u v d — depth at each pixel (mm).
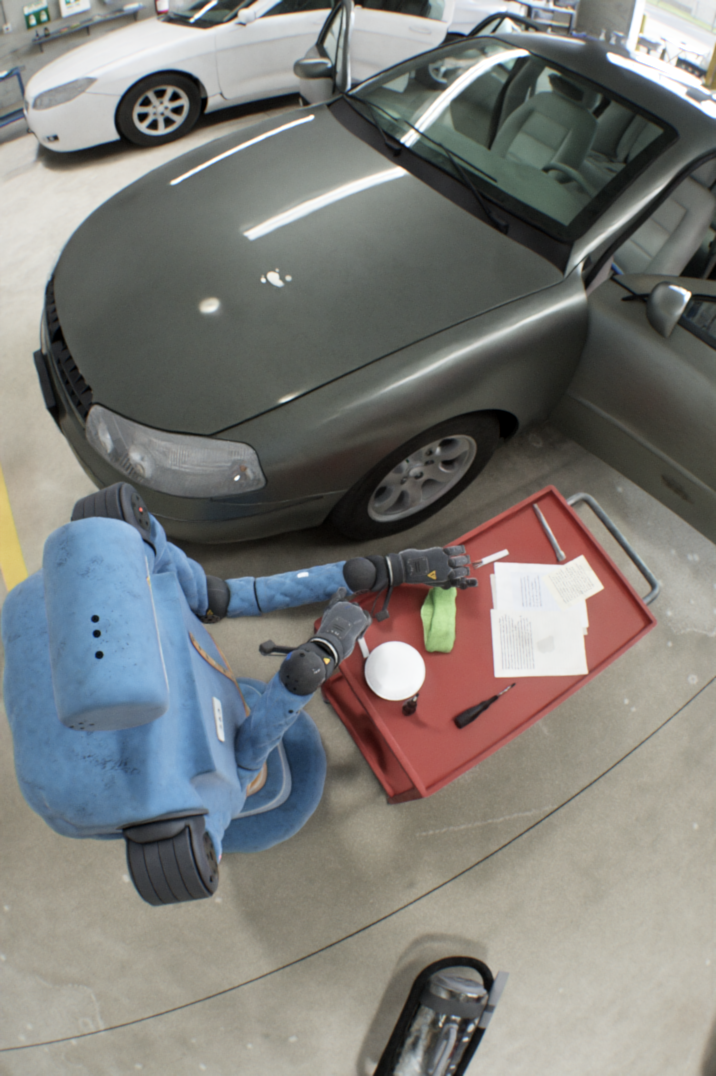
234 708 980
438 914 1626
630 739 1866
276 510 1632
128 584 550
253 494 1546
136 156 3635
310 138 1879
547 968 1522
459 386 1515
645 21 5993
